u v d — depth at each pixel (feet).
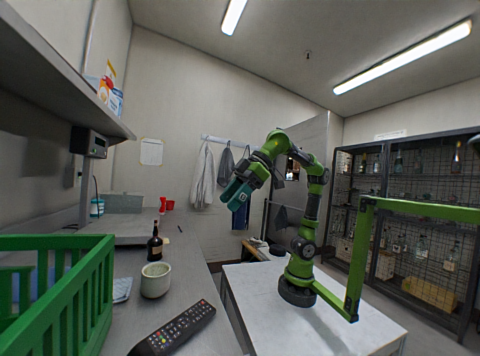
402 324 4.391
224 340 1.035
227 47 5.380
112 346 0.890
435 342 3.812
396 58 4.709
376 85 6.275
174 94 5.353
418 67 5.017
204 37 5.035
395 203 1.196
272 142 1.317
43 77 1.203
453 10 3.260
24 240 0.798
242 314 1.669
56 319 0.487
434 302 4.723
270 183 7.379
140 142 5.001
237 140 6.521
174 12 4.240
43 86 1.354
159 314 1.175
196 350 0.945
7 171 1.579
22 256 1.581
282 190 6.768
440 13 3.373
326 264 8.097
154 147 5.194
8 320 0.776
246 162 1.261
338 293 2.162
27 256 1.597
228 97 6.233
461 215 0.854
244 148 6.684
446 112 5.590
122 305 1.202
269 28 4.494
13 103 1.558
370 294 5.782
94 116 2.132
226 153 6.251
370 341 1.432
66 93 1.473
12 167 1.631
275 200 7.179
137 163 5.002
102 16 2.979
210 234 6.248
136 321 1.084
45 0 1.720
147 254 2.065
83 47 2.578
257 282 2.287
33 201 1.956
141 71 4.858
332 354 1.292
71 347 0.575
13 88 1.422
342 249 7.929
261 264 2.842
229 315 4.352
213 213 6.255
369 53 4.835
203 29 4.736
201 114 5.814
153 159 5.204
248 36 4.851
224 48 5.437
